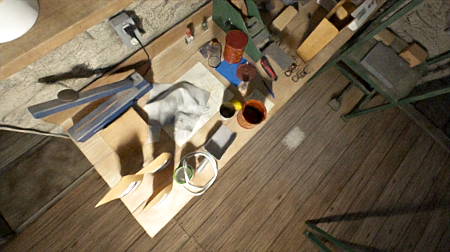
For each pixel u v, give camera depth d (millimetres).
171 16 841
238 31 864
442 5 1277
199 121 874
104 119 777
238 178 1670
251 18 887
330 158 1800
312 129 1860
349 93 2010
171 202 774
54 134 862
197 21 974
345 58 1448
